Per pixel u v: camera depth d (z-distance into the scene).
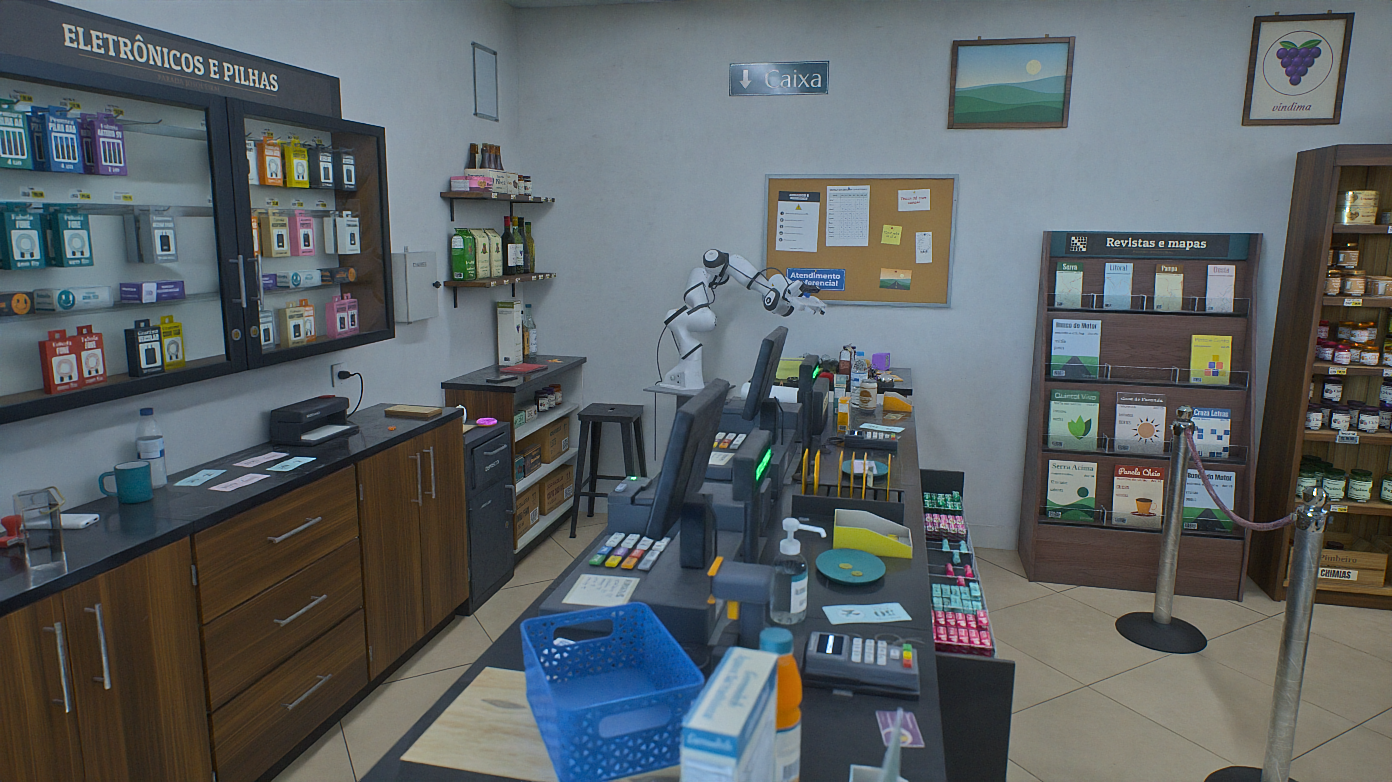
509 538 3.970
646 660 1.432
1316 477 3.895
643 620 1.377
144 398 2.415
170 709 2.089
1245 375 3.913
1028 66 4.064
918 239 4.302
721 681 0.906
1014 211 4.193
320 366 3.152
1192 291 4.031
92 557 1.890
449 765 1.148
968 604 1.922
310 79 2.939
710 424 1.654
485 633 3.489
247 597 2.324
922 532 2.048
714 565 1.359
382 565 2.945
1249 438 3.835
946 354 4.378
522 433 4.130
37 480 2.122
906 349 4.418
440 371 3.993
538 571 4.115
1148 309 4.084
